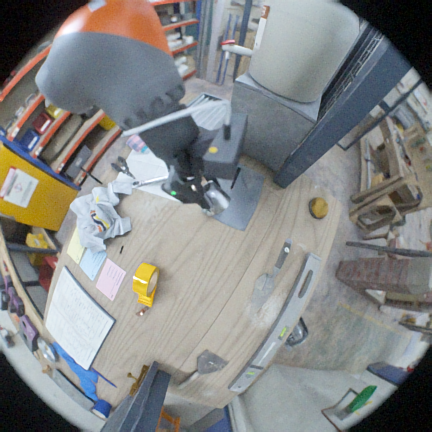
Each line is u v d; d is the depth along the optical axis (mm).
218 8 681
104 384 300
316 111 277
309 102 284
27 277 744
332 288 1327
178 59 1433
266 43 169
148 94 111
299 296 437
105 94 96
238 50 251
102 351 351
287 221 494
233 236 474
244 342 402
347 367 1041
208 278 444
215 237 471
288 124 326
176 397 960
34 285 758
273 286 445
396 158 815
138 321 399
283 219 494
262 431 391
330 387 655
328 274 1360
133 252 446
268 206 500
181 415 860
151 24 58
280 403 604
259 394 864
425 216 1809
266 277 446
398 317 1191
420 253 426
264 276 450
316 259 449
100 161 1496
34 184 765
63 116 733
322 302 1292
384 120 1006
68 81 63
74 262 420
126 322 394
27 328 263
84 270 417
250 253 466
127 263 438
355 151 1796
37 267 969
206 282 441
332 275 1359
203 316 418
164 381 307
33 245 811
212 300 430
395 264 651
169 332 398
